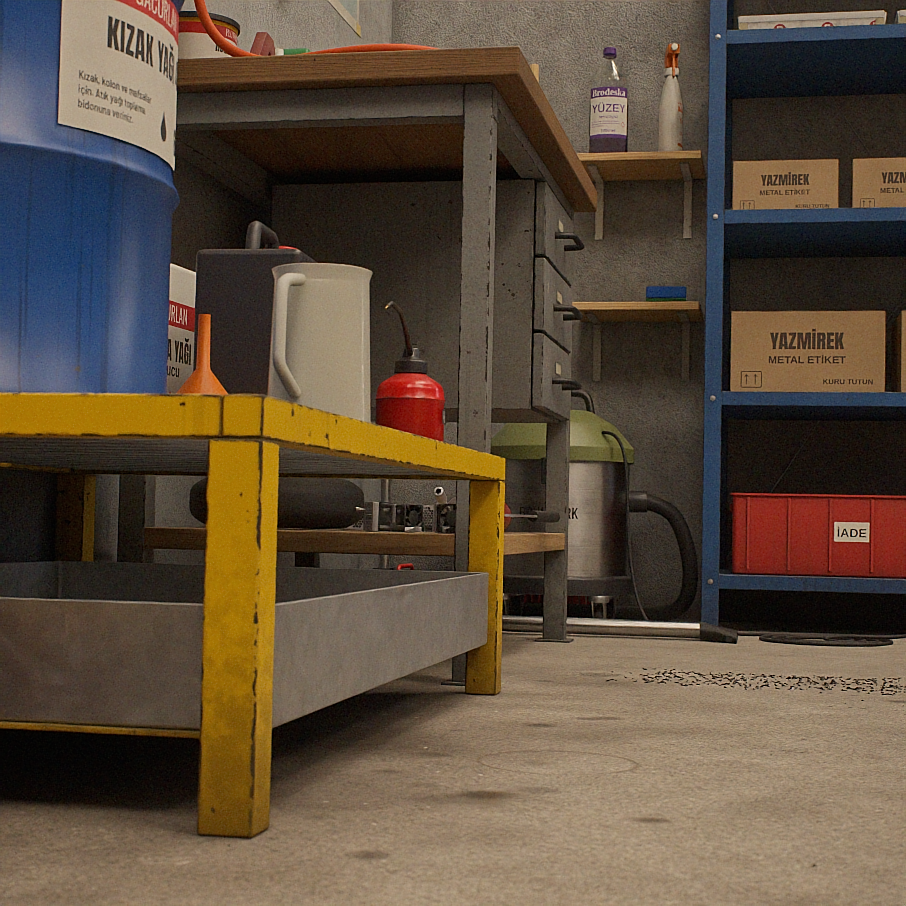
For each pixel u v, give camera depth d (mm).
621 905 921
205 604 1101
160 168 1380
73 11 1276
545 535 2742
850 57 3472
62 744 1516
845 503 3342
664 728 1735
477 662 2033
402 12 4009
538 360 2649
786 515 3365
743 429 3794
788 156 3804
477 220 2178
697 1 3864
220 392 1768
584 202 2984
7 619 1178
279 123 2253
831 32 3353
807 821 1199
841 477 3744
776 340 3445
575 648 2832
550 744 1589
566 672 2368
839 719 1852
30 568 2058
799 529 3358
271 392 1567
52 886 938
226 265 1917
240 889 940
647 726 1749
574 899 933
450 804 1239
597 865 1028
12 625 1177
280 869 996
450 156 2633
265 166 2737
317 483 2322
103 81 1298
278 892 935
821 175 3423
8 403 1137
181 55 2357
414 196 2702
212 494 1104
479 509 2042
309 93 2234
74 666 1165
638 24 3890
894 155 3756
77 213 1278
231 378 1910
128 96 1323
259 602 1096
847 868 1035
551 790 1314
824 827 1176
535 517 2611
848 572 3334
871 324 3407
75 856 1021
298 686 1223
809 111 3799
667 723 1779
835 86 3701
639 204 3868
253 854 1039
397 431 1487
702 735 1683
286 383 1523
